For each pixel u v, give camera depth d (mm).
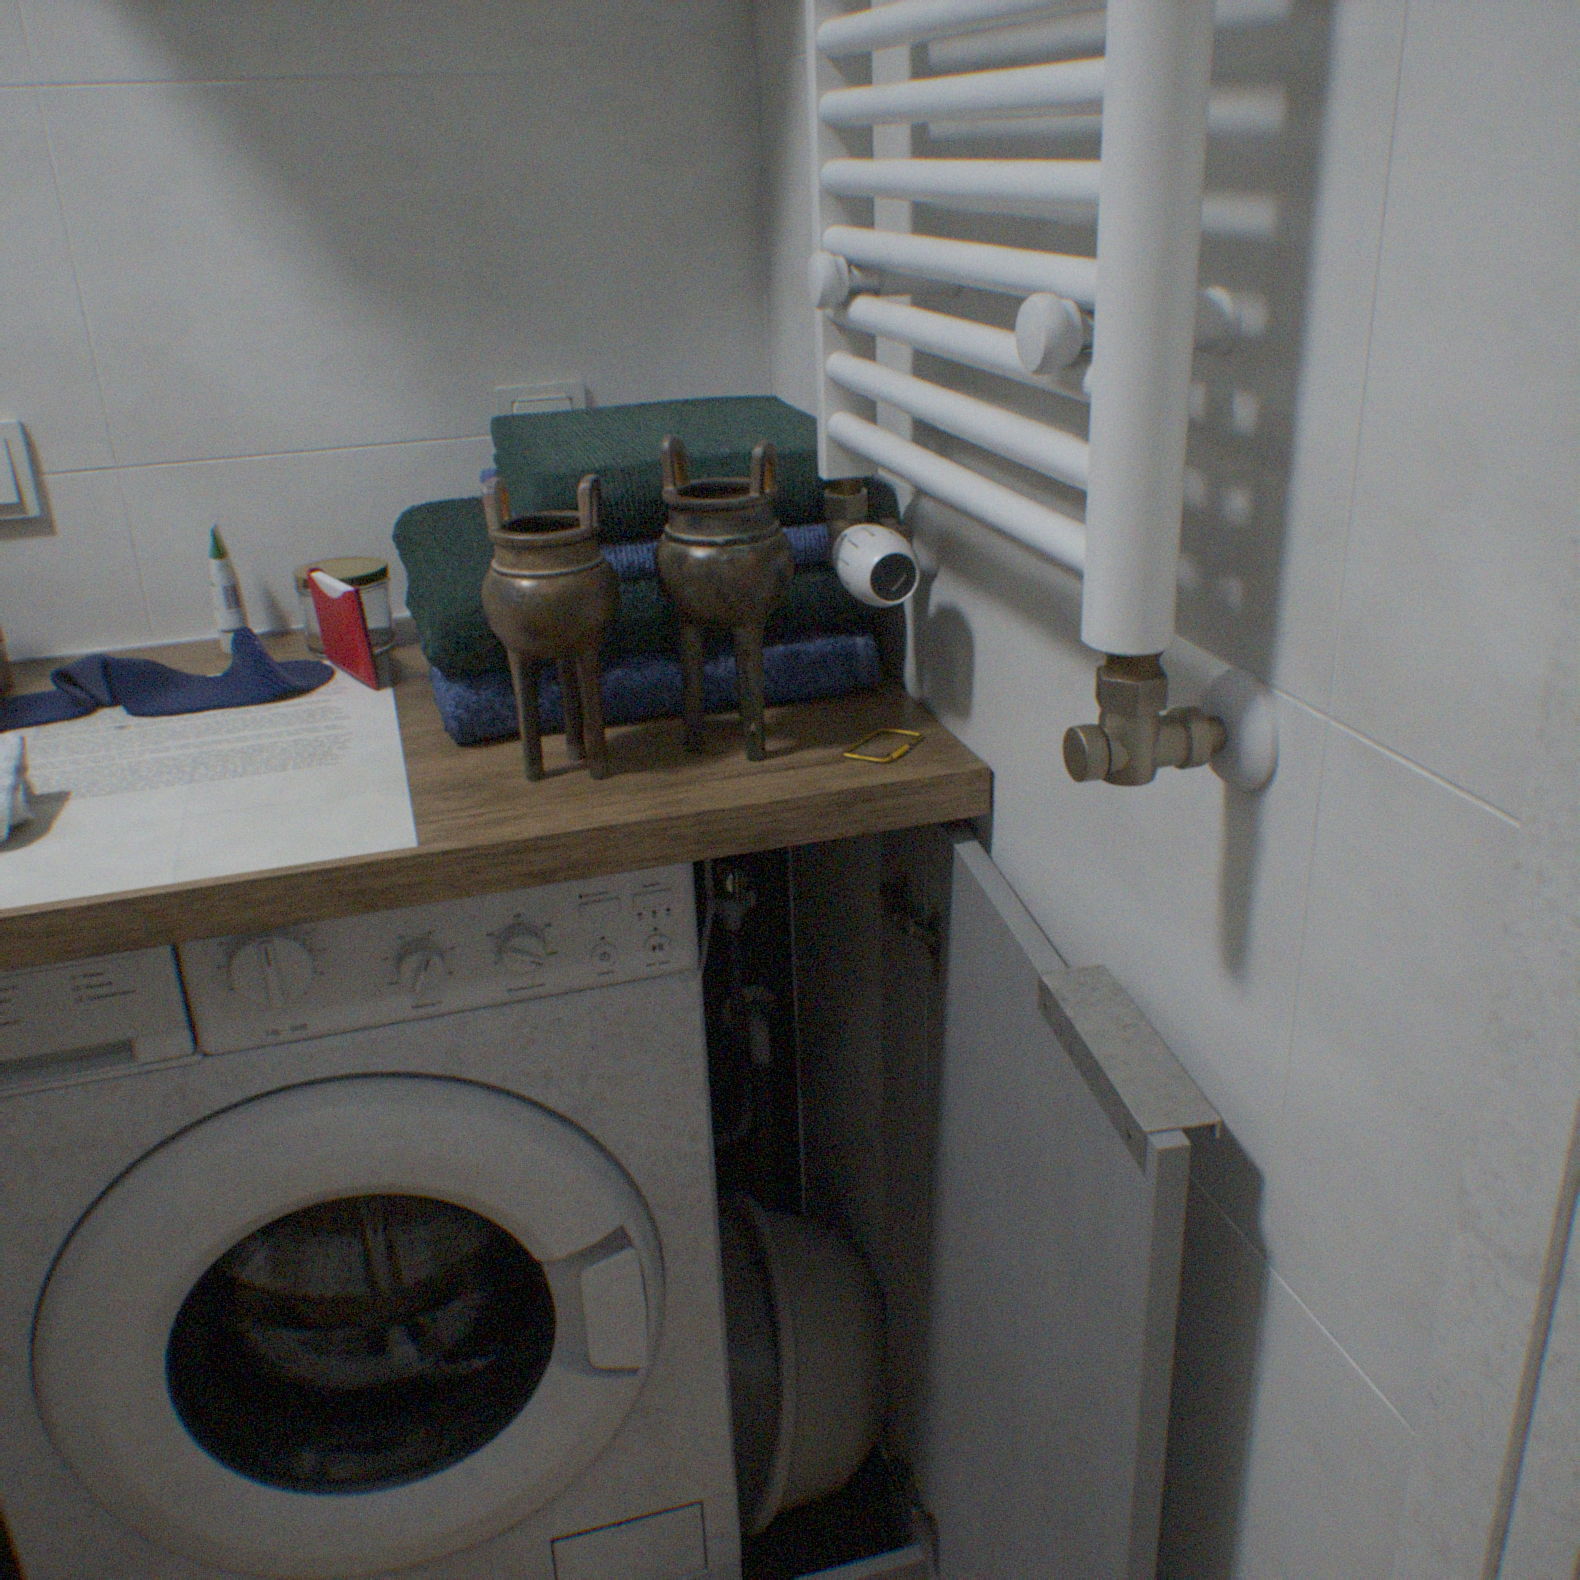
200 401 1325
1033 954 924
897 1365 1451
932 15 776
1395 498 605
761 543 1009
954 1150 1166
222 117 1249
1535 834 540
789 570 1031
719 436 1177
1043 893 1003
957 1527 1301
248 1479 1232
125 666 1223
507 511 1011
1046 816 980
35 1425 1176
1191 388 738
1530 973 552
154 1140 1114
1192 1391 897
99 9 1198
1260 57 647
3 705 1236
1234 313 688
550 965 1148
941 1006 1158
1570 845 524
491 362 1380
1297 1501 796
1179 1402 916
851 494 1072
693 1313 1318
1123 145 610
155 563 1364
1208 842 785
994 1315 1097
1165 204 612
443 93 1288
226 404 1331
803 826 1027
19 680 1309
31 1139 1087
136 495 1338
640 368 1419
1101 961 932
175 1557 1261
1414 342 581
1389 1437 705
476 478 1415
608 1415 1292
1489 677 568
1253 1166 790
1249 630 720
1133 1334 807
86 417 1304
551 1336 1264
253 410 1339
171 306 1290
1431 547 588
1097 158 793
